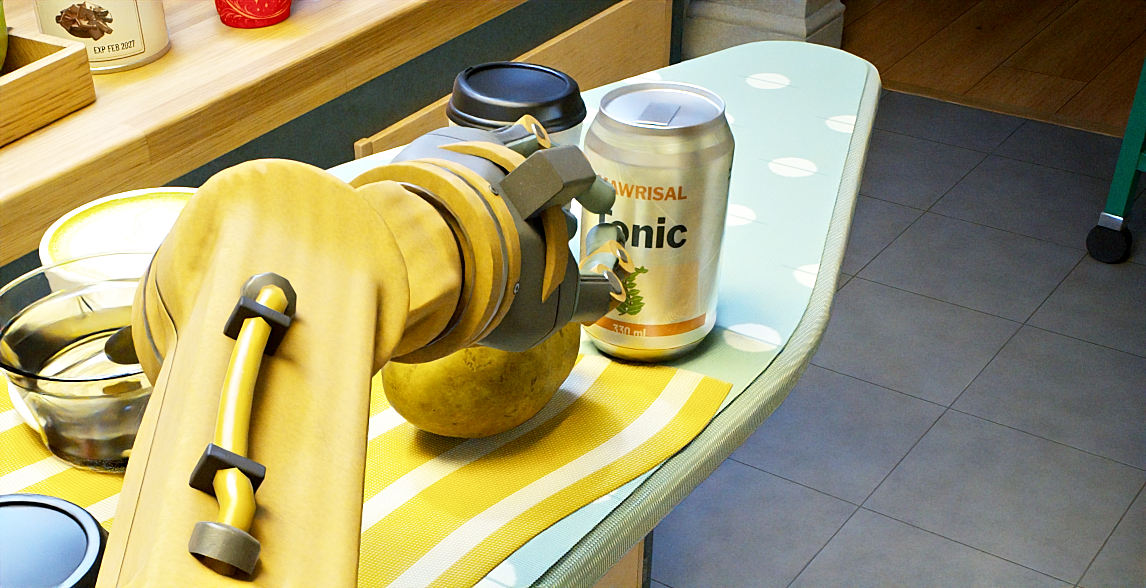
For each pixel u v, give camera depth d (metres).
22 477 0.632
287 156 0.951
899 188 2.754
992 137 2.907
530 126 0.518
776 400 0.672
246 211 0.342
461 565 0.568
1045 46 3.265
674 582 1.900
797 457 2.100
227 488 0.261
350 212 0.357
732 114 0.894
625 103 0.631
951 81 3.139
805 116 0.885
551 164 0.437
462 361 0.587
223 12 0.970
